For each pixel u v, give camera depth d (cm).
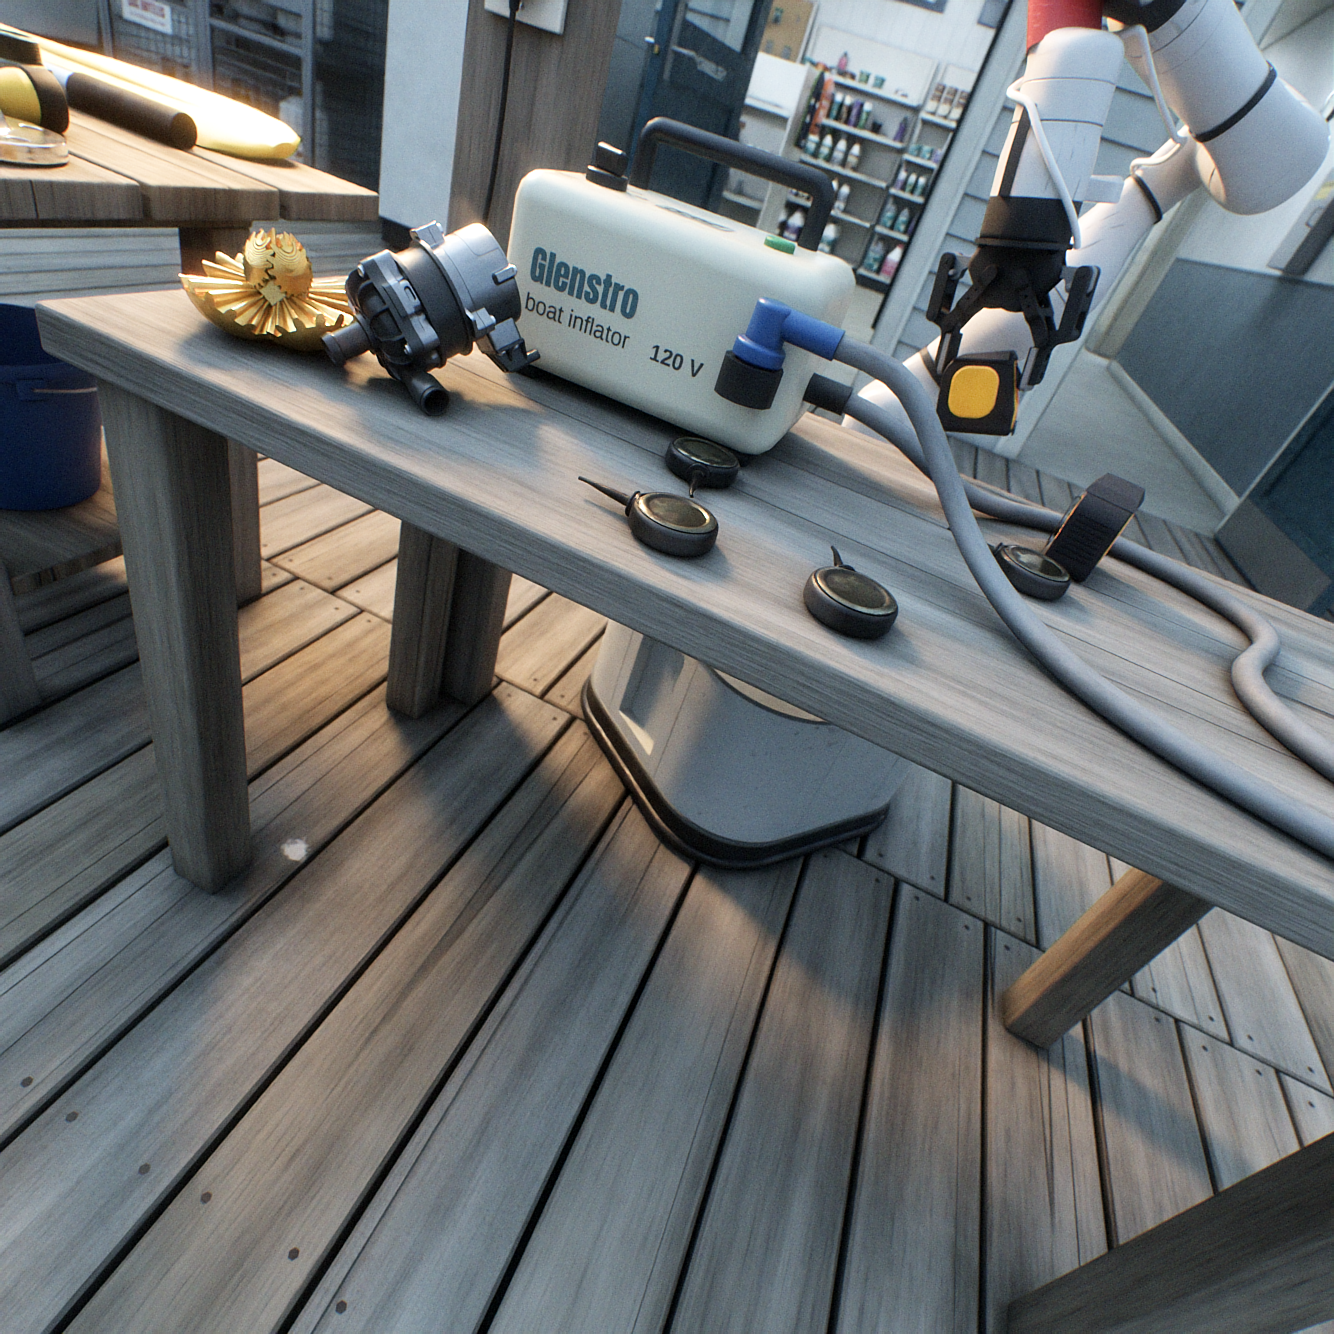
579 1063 82.5
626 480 52.9
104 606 118.0
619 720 118.0
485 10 74.4
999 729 40.1
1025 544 65.3
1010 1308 74.4
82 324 49.5
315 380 52.1
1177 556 300.0
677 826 108.3
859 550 54.3
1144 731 42.1
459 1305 64.1
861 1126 87.1
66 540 97.7
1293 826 38.7
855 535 56.3
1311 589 257.3
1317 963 128.7
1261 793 39.3
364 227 371.9
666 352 58.2
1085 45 57.0
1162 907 83.6
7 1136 65.2
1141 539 305.5
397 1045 79.0
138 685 107.6
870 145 730.9
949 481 51.0
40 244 234.8
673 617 42.8
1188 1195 89.5
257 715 108.9
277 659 119.4
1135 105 282.5
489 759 114.4
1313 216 420.3
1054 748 40.1
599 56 75.0
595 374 61.3
